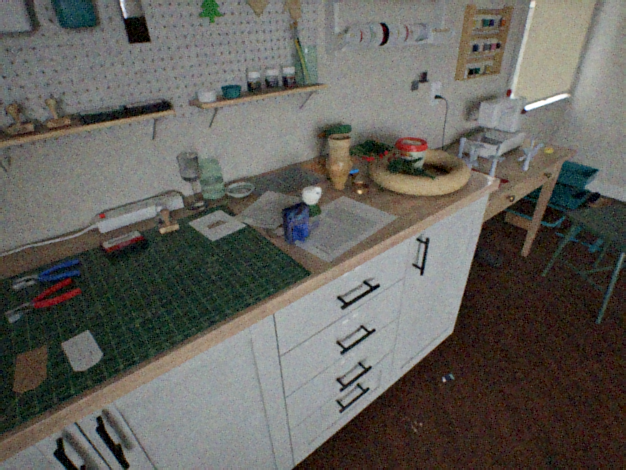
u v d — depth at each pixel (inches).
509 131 75.95
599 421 53.36
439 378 61.25
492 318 72.93
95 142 36.57
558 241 96.62
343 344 40.50
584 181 106.71
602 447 50.02
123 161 39.10
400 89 63.11
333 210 40.90
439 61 66.82
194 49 38.02
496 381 60.29
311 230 37.21
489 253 89.83
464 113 80.04
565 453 49.63
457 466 48.91
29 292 29.53
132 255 33.95
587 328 69.59
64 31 30.50
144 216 40.02
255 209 41.65
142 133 39.16
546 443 50.99
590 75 111.62
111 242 34.77
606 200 115.10
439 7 59.21
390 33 51.46
